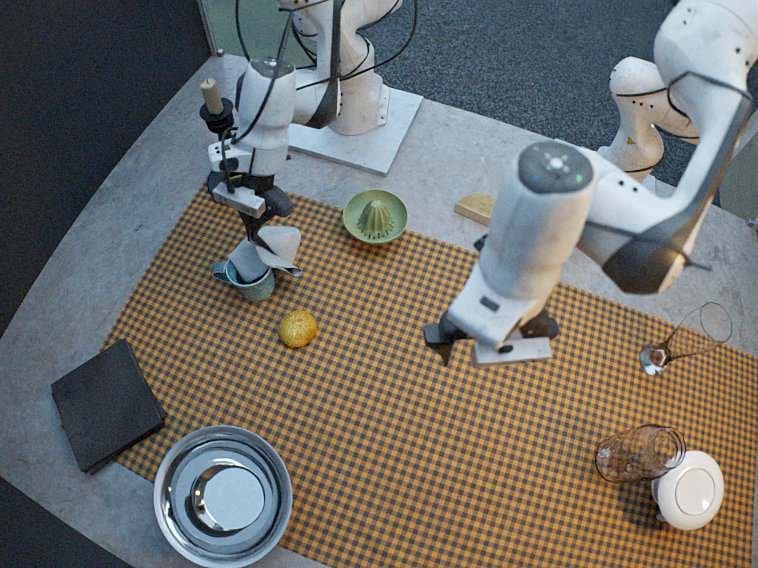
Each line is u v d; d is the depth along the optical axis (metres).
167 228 0.991
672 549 0.705
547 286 0.435
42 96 0.763
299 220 1.008
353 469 0.777
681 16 0.374
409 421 0.819
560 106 2.420
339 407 0.827
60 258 0.948
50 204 0.897
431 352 0.881
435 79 2.466
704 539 0.710
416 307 0.922
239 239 0.982
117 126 1.025
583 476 0.776
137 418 0.767
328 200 1.036
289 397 0.831
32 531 0.577
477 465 0.785
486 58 2.589
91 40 0.825
